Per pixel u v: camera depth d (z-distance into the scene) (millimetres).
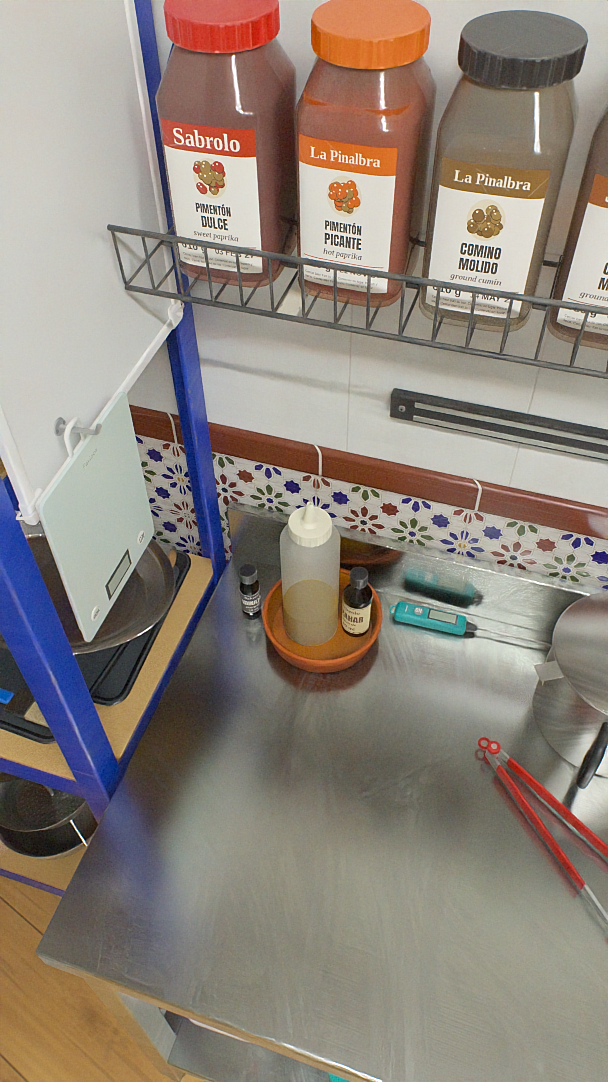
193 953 886
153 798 995
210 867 942
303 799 991
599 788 996
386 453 1018
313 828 969
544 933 895
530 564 1080
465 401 923
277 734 1046
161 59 752
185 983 868
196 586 1234
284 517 1145
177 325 907
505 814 977
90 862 948
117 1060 1564
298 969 875
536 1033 836
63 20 587
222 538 1225
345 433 1015
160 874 938
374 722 1055
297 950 886
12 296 601
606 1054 825
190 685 1092
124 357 785
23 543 706
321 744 1036
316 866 942
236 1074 1354
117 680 1132
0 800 1466
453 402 918
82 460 708
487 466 983
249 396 1021
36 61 569
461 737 1040
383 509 1091
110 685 1127
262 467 1106
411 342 691
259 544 1194
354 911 911
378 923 902
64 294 664
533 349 848
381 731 1047
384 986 864
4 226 575
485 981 866
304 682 1093
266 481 1124
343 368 943
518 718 1056
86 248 680
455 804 985
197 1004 856
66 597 1191
